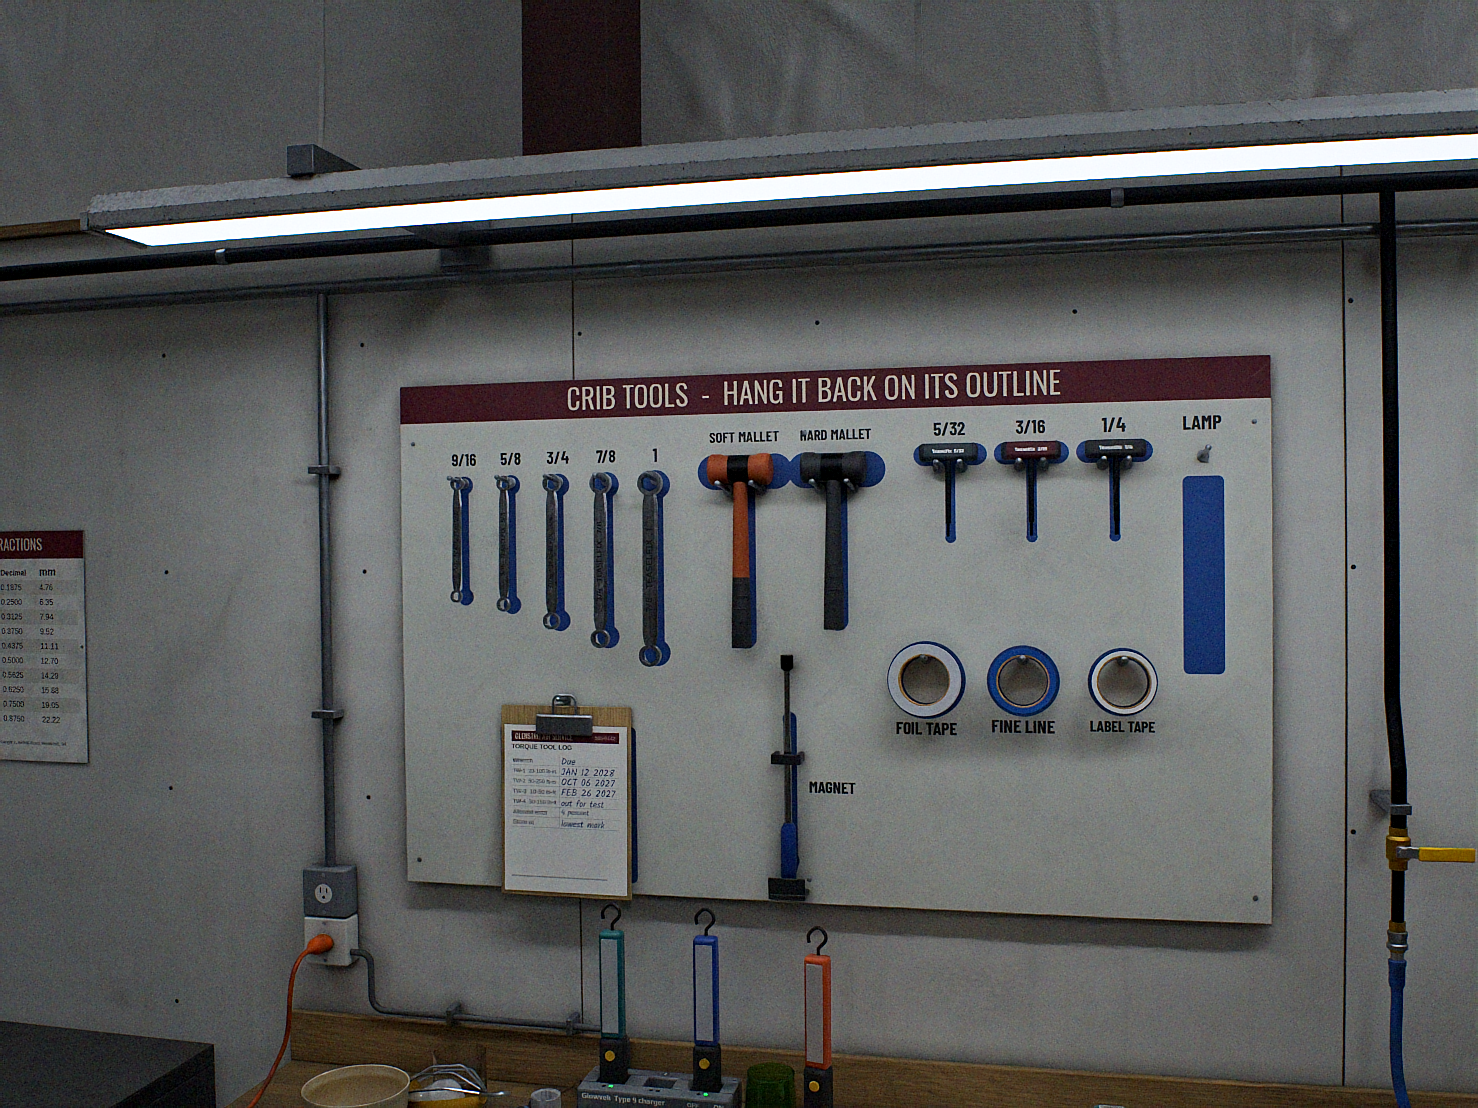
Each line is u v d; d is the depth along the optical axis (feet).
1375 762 6.488
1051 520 6.750
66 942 8.214
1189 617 6.604
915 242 6.965
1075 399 6.715
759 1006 7.206
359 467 7.707
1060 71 7.654
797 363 7.114
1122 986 6.773
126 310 8.052
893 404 6.923
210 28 8.908
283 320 7.808
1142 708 6.519
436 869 7.541
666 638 7.216
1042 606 6.765
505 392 7.408
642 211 7.298
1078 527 6.720
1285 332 6.557
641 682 7.251
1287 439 6.562
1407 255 6.424
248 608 7.885
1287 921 6.588
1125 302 6.729
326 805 7.677
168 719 8.020
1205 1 7.459
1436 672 6.419
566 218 7.402
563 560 7.344
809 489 7.029
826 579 6.853
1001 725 6.819
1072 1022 6.832
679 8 8.157
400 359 7.640
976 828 6.854
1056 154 5.079
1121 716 6.684
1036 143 5.081
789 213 6.872
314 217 5.904
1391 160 5.116
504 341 7.494
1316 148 4.959
